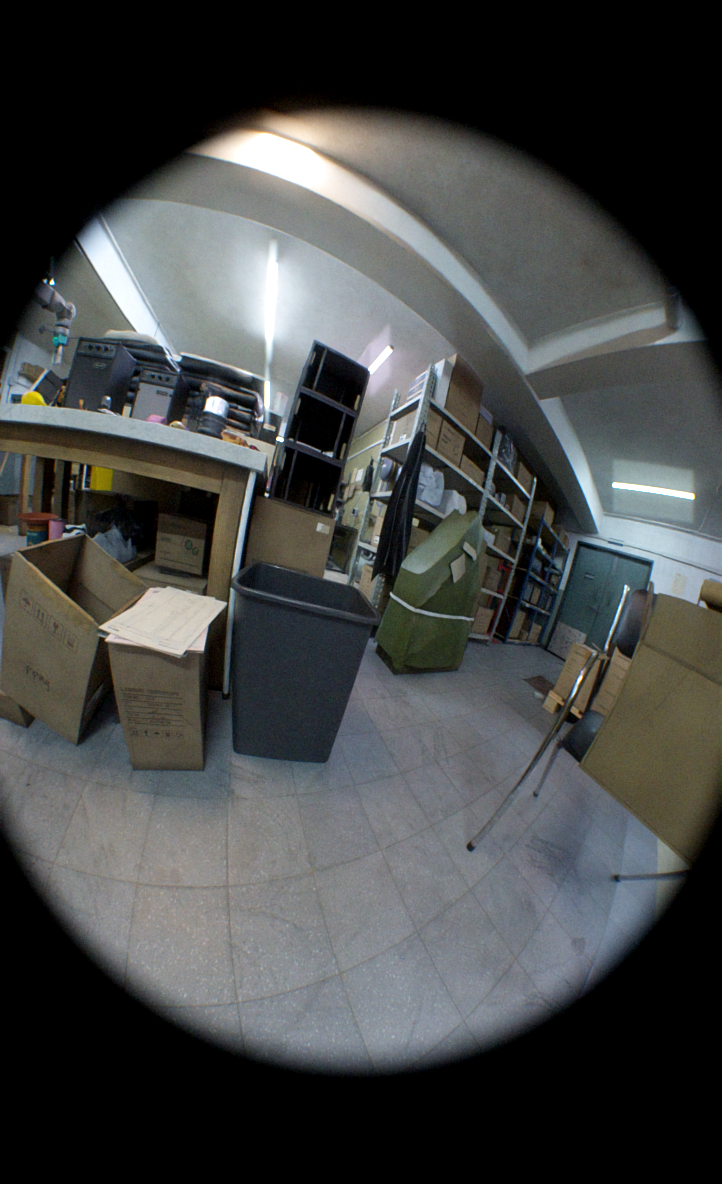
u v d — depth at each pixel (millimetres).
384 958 235
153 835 297
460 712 1190
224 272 1243
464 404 1660
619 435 1455
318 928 272
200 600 592
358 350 2231
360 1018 132
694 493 1100
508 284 915
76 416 329
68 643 292
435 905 342
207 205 477
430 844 496
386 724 957
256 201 523
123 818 285
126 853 233
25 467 770
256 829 425
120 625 346
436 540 1444
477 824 567
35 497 521
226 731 651
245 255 1095
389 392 2917
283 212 609
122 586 511
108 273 695
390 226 692
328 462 843
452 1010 135
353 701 1043
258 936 227
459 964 217
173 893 226
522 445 2740
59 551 336
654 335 425
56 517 586
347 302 1576
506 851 474
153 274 1054
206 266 1139
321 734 636
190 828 356
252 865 347
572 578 3516
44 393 325
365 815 551
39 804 165
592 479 2378
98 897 135
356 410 840
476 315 1053
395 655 1362
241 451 580
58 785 228
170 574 776
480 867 432
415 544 1897
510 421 2406
